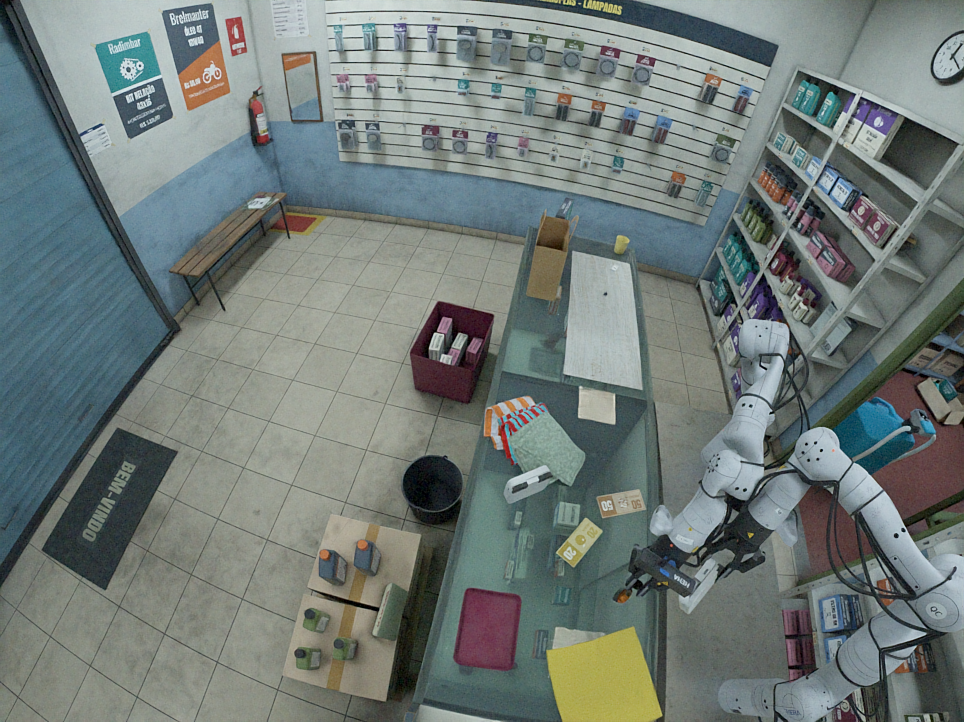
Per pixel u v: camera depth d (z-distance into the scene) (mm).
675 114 2444
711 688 775
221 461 1999
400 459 2152
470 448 2237
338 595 1337
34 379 1487
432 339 2447
